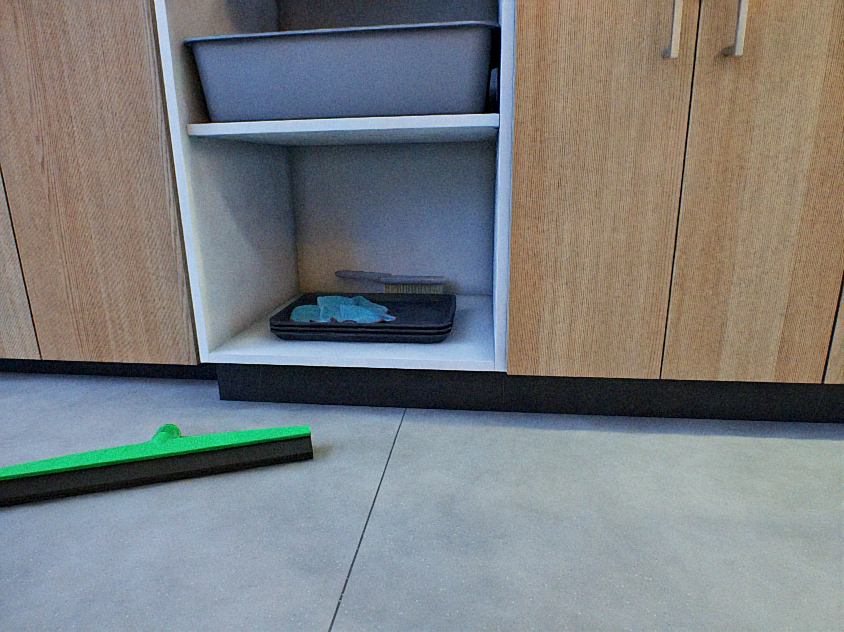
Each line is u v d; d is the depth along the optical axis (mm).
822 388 897
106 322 1076
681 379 854
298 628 522
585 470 789
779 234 775
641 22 725
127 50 922
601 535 648
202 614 540
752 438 868
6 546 641
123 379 1173
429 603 551
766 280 795
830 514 673
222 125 877
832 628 505
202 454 792
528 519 681
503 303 878
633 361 856
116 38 919
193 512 706
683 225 790
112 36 919
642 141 766
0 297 1094
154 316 1058
